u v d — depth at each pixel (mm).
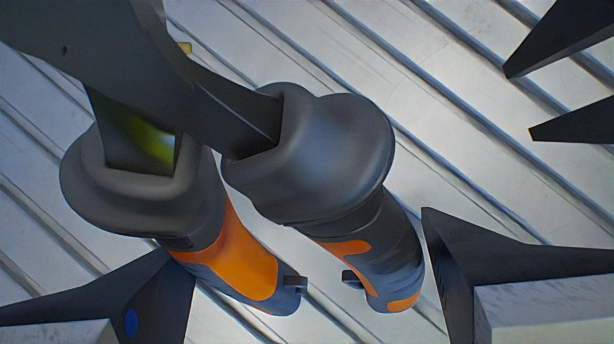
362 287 179
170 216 92
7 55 347
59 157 350
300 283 173
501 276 97
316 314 321
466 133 329
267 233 327
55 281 329
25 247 332
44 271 330
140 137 82
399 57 342
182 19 345
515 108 330
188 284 144
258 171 79
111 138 81
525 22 348
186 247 111
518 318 83
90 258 342
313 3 355
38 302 112
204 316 323
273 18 342
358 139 82
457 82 333
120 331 102
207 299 325
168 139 84
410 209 327
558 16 76
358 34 351
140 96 68
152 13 57
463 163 327
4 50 347
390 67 336
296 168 79
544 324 81
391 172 329
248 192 85
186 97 67
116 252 330
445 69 334
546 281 90
